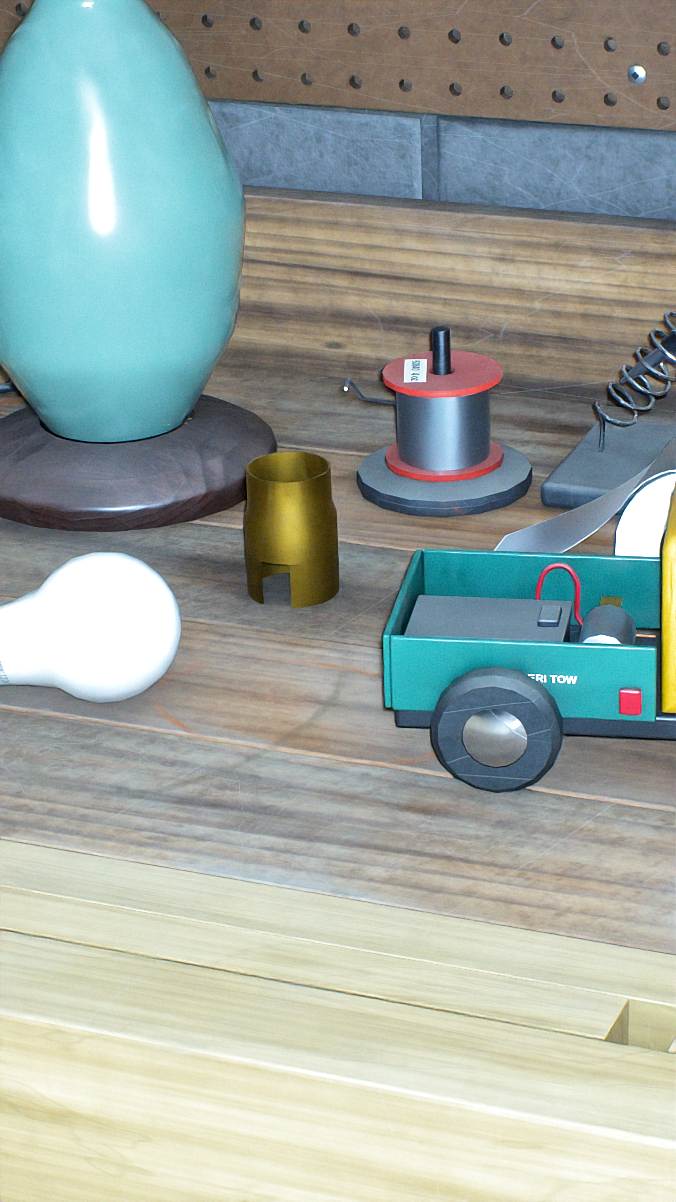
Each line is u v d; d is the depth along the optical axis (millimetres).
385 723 1165
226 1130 967
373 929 1023
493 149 1464
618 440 1394
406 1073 943
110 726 1171
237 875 1061
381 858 1068
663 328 1444
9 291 1325
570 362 1470
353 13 1434
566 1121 916
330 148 1498
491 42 1413
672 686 1097
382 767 1132
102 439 1370
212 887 1054
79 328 1321
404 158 1485
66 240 1302
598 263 1444
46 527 1354
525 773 1100
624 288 1444
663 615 1089
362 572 1297
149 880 1060
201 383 1372
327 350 1518
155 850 1079
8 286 1324
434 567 1177
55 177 1300
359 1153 950
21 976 1004
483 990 986
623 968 995
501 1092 931
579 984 987
